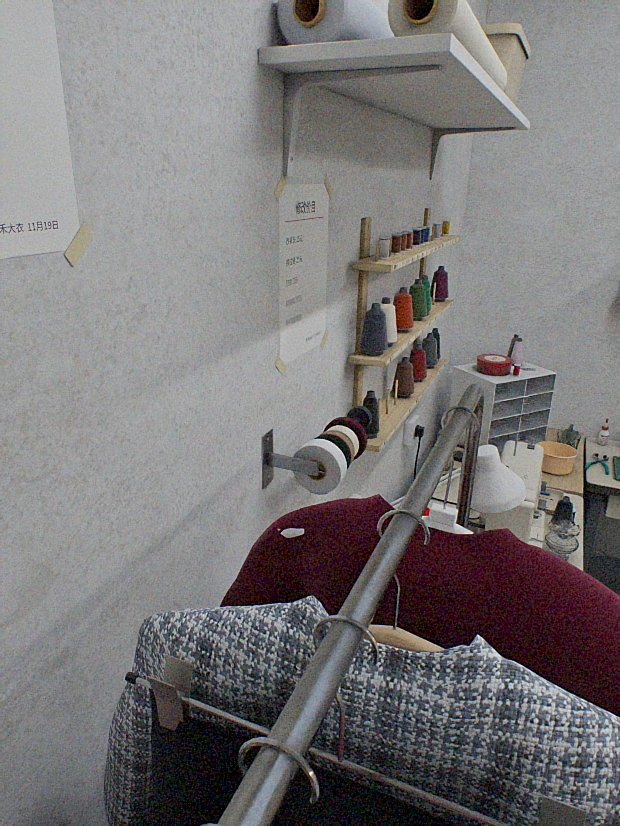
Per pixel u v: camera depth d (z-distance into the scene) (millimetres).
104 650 699
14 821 608
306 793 387
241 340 883
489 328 2565
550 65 2165
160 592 790
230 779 412
